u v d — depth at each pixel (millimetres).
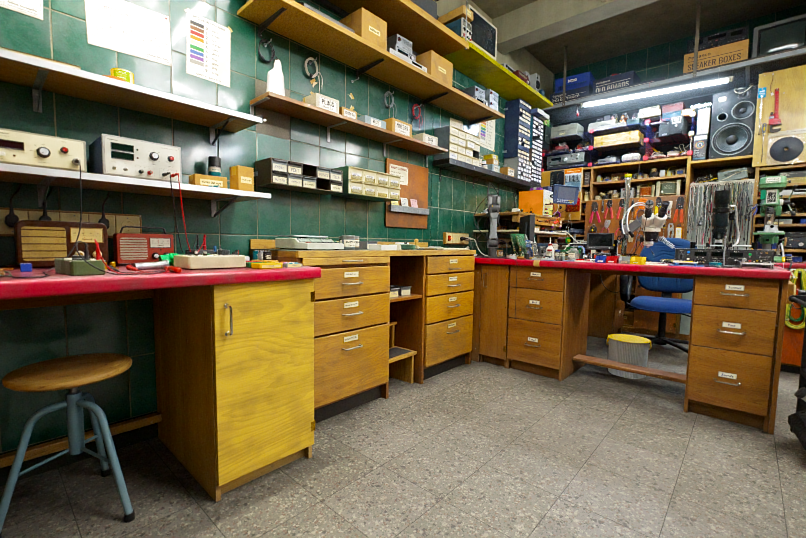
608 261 2300
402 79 2611
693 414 2063
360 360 2020
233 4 1877
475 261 2875
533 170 4143
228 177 1914
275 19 1923
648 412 2082
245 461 1363
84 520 1217
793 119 3141
